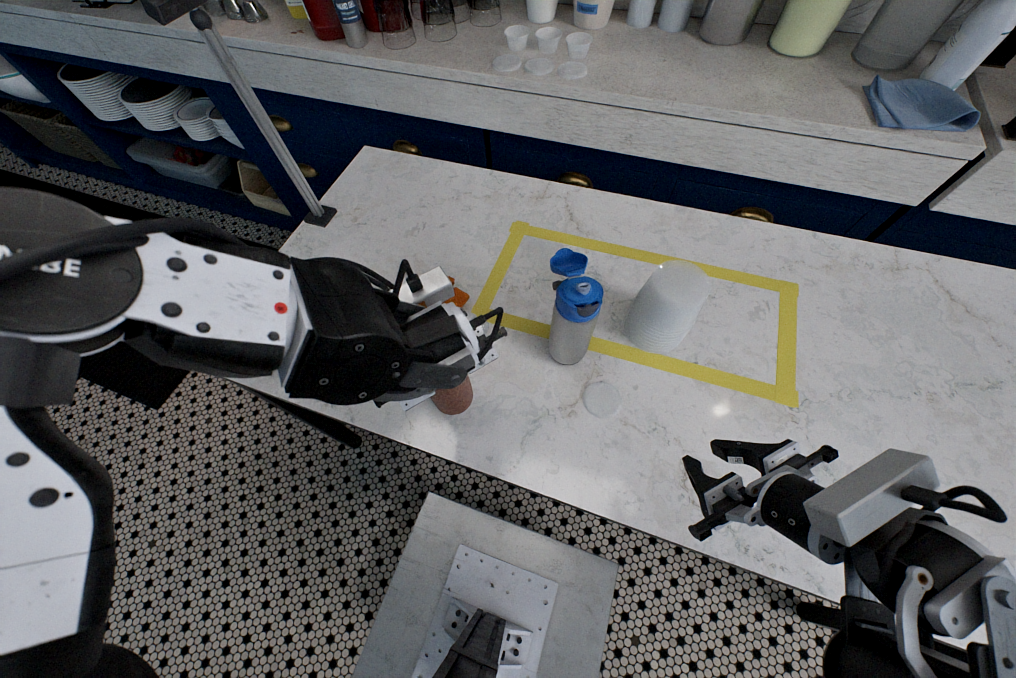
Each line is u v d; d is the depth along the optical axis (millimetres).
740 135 762
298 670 1087
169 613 1170
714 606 1108
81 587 144
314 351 211
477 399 669
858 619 281
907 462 259
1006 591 212
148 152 1924
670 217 854
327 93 1034
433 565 781
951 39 680
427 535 808
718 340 700
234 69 627
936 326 691
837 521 243
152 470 1386
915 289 731
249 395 1511
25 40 1292
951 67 679
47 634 137
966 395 629
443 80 887
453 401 599
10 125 2185
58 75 1534
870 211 829
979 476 570
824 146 727
